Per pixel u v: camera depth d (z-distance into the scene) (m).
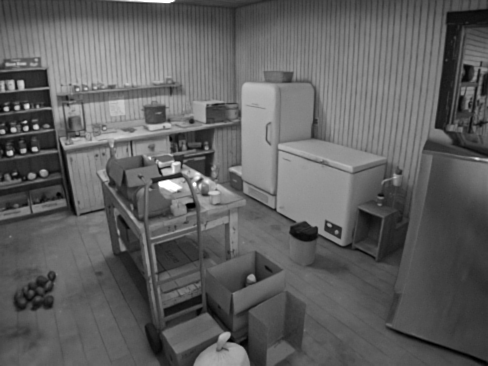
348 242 3.192
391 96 3.100
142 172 2.217
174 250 2.748
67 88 3.922
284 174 3.710
